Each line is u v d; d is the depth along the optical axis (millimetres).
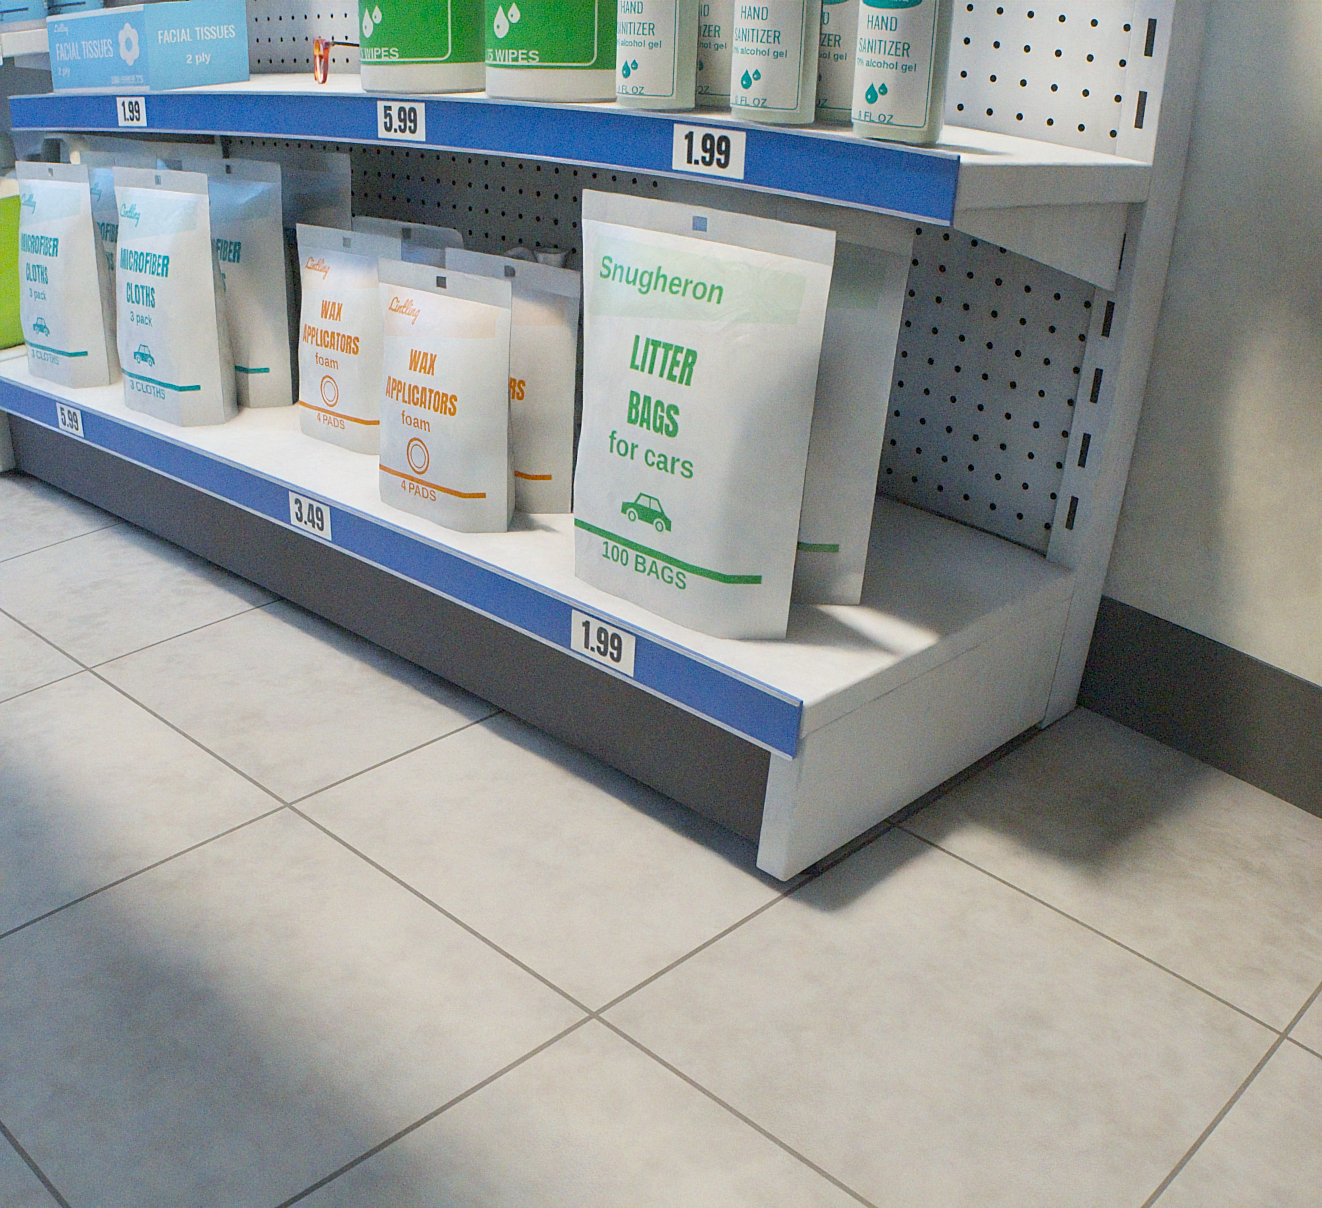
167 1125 722
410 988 809
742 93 747
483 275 987
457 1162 700
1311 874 897
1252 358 847
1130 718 1056
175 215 1139
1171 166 790
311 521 1087
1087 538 951
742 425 776
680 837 931
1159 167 779
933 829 938
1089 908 865
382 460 1037
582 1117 724
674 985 808
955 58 846
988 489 1004
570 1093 738
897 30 654
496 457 967
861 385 808
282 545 1190
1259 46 730
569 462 1010
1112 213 791
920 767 928
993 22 810
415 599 1075
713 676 828
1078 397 900
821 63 761
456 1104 733
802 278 718
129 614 1236
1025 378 935
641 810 958
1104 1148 696
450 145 907
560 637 921
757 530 811
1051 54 792
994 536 1017
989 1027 774
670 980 812
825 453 838
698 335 772
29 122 1333
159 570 1317
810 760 819
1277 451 865
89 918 866
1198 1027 770
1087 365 882
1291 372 829
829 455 838
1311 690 920
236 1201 680
